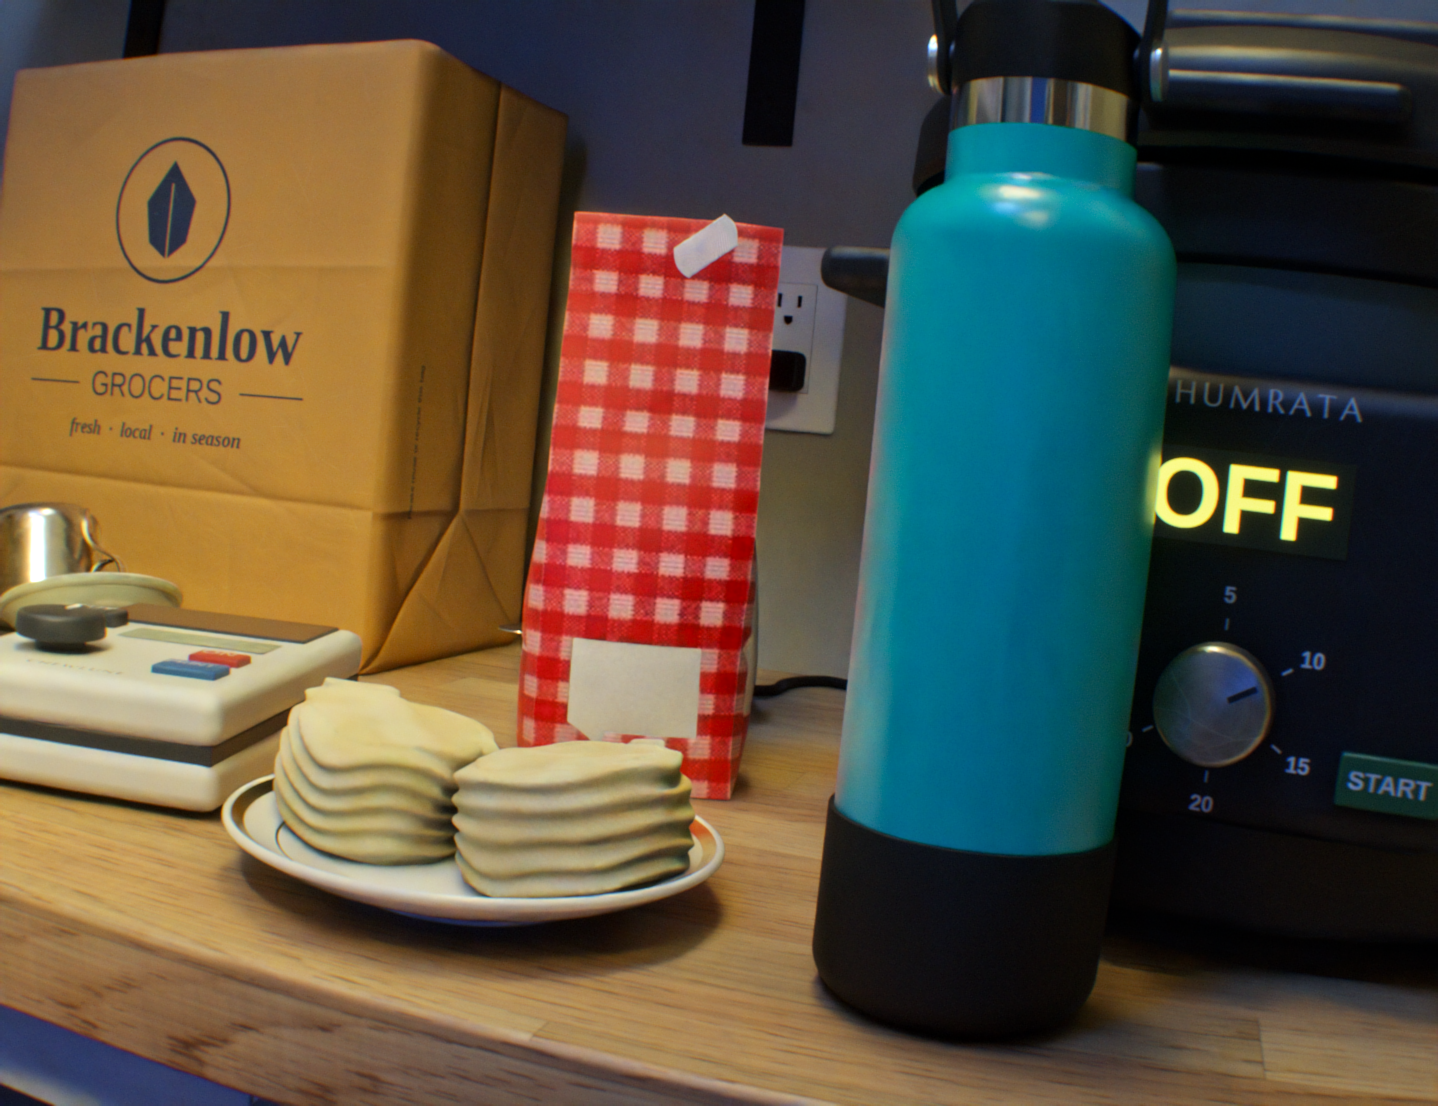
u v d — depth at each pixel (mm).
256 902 399
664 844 403
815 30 901
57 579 669
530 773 395
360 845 419
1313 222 393
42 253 827
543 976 371
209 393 784
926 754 346
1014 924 342
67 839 429
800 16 898
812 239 910
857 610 371
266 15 1026
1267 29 426
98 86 804
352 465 753
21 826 435
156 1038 365
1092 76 339
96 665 484
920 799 347
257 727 506
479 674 806
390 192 739
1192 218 410
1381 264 388
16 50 1105
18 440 838
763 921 434
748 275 569
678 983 376
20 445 838
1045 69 338
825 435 914
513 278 864
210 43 1043
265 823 428
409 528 788
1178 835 418
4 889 380
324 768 420
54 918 374
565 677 568
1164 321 345
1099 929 360
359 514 753
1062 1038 357
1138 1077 334
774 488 926
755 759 660
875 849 353
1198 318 415
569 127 956
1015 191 336
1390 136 381
